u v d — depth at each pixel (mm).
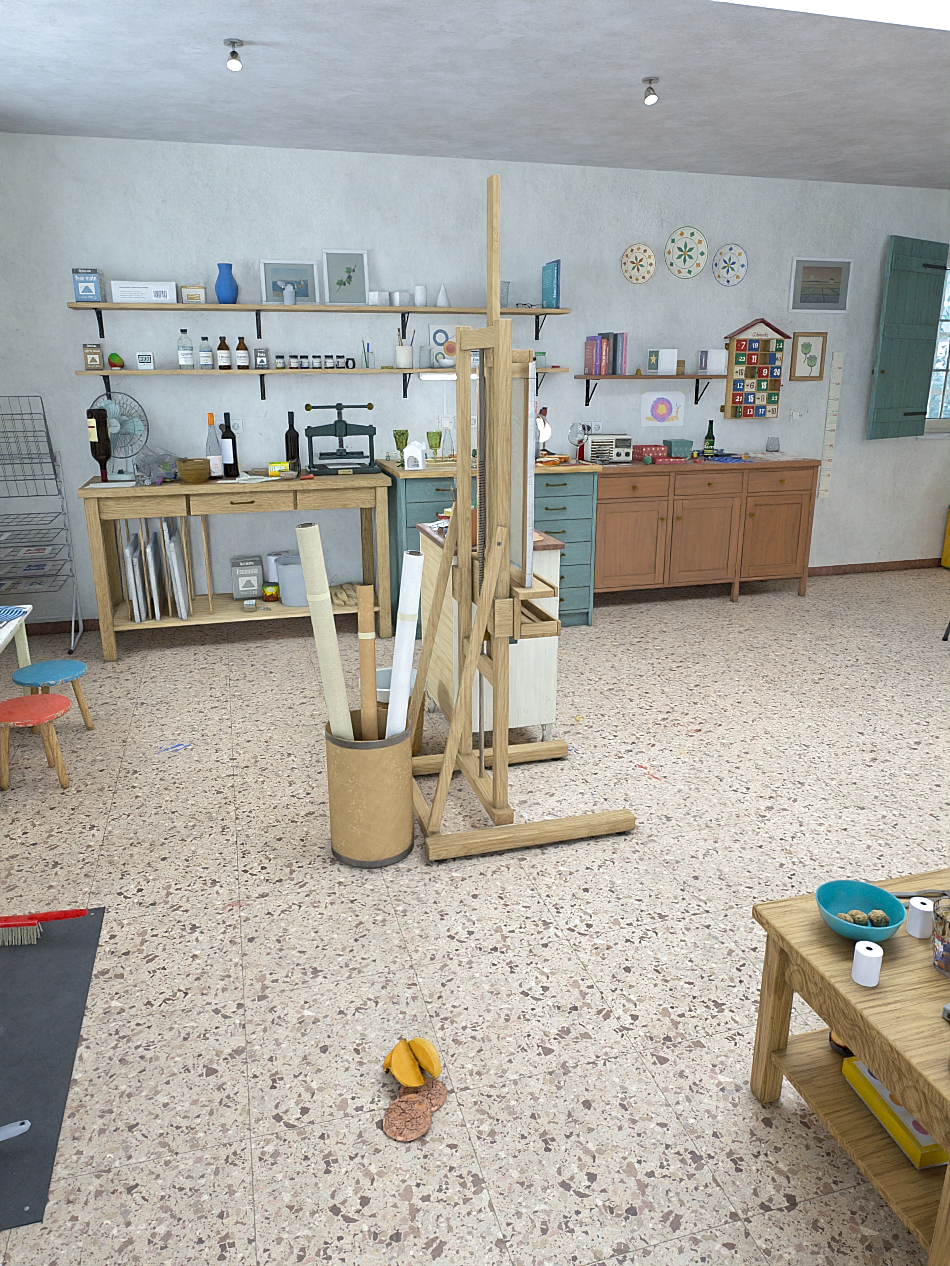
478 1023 1933
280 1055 1843
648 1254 1422
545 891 2423
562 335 5143
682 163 4857
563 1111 1701
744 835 2709
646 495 5064
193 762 3231
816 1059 1657
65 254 4349
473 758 3008
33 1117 1684
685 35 2988
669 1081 1771
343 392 4894
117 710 3730
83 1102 1724
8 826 2778
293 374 4796
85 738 3446
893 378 5564
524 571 2459
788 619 5044
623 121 4030
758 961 2131
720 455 5471
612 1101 1724
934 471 6122
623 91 3593
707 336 5390
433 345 4922
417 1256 1421
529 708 3250
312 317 4743
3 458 4473
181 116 3914
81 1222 1478
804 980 1566
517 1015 1956
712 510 5216
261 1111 1703
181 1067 1812
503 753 2615
